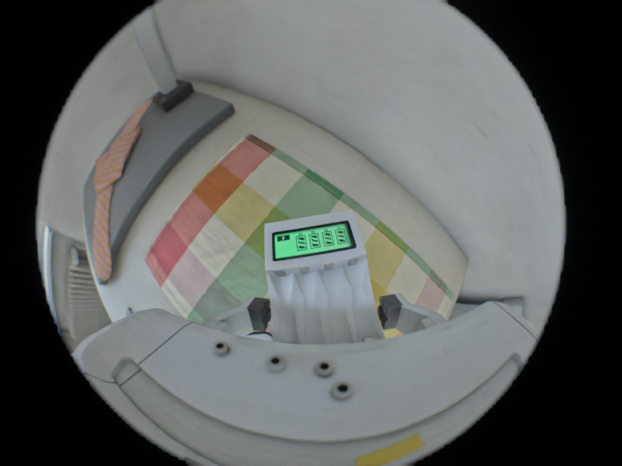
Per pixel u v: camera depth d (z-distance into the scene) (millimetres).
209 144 189
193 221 160
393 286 156
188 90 182
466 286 213
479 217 118
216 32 102
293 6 53
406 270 161
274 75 163
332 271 106
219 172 177
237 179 176
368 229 170
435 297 154
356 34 67
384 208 180
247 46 126
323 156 192
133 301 125
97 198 129
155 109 188
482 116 51
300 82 156
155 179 157
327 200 175
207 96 192
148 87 210
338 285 100
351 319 87
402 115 118
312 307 97
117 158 139
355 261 100
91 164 164
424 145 125
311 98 172
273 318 94
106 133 171
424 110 96
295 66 136
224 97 219
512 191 58
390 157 173
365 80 110
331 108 169
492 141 56
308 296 100
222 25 88
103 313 358
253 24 86
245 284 149
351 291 97
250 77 185
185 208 163
